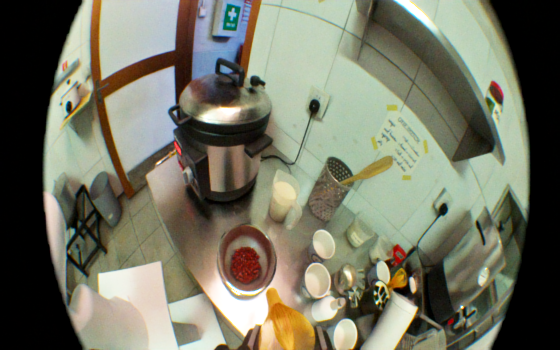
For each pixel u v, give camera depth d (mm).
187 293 773
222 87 344
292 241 475
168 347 169
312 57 499
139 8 320
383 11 223
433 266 373
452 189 326
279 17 484
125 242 662
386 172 507
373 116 464
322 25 424
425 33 150
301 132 659
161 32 626
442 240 402
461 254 202
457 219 325
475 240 148
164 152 1207
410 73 323
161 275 279
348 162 590
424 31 148
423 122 351
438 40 123
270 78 630
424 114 340
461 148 246
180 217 377
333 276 434
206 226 400
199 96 298
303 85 567
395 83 371
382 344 213
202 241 367
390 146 463
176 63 914
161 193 387
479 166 195
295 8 437
